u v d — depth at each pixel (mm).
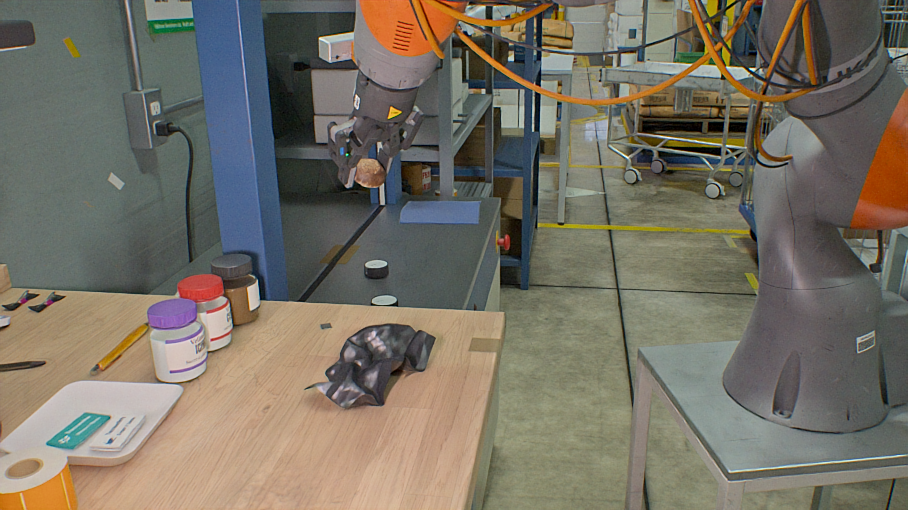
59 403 819
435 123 2125
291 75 2345
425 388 877
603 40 14508
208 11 1039
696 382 1207
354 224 1870
